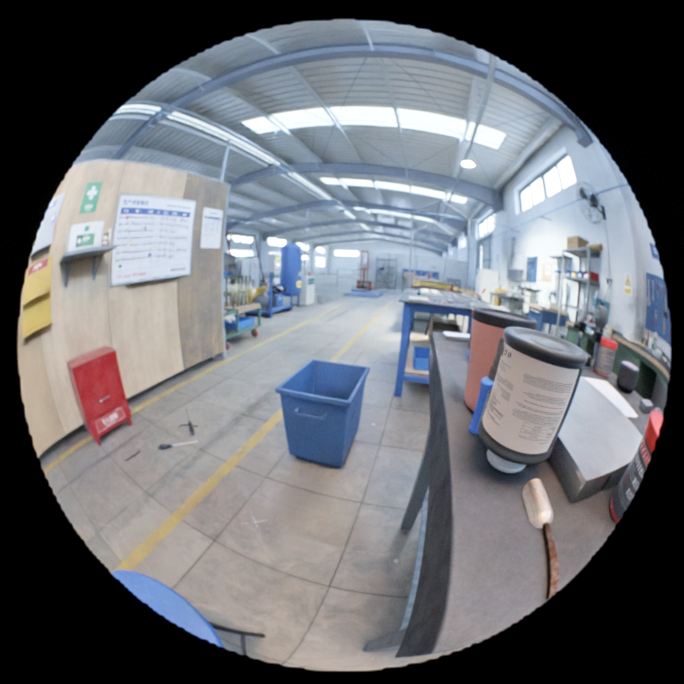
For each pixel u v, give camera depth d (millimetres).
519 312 4464
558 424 154
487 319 273
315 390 1671
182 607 165
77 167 405
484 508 158
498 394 193
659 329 728
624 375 308
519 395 169
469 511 158
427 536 212
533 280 4718
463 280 12460
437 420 376
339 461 1275
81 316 1027
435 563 143
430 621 77
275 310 5467
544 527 112
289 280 6175
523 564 89
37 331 568
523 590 63
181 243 1906
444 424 305
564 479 153
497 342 267
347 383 1604
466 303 2185
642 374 884
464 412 315
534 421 159
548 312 3321
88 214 840
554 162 2703
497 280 6910
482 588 83
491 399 206
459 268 12343
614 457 122
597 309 390
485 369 285
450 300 2279
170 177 1512
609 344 389
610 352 389
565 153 2108
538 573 72
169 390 1976
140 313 1620
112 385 1202
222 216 2369
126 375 1515
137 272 1499
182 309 2108
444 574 112
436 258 12563
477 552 116
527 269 5047
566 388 144
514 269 5857
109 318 1306
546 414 153
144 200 1335
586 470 128
